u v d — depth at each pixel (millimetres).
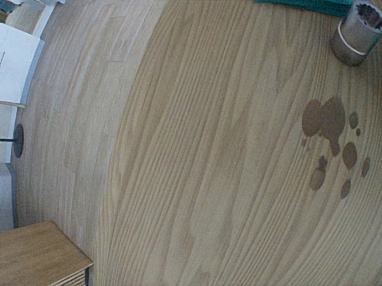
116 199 166
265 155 125
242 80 131
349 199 103
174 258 146
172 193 147
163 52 152
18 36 1201
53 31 1536
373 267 89
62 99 1328
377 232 92
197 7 143
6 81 1289
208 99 139
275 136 123
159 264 151
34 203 1529
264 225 124
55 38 1491
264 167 125
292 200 118
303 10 113
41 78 1523
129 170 161
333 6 98
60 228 1340
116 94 1110
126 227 162
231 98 133
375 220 94
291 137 119
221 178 135
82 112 1220
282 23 120
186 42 146
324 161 111
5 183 1539
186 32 146
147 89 156
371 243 93
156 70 154
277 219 121
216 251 135
